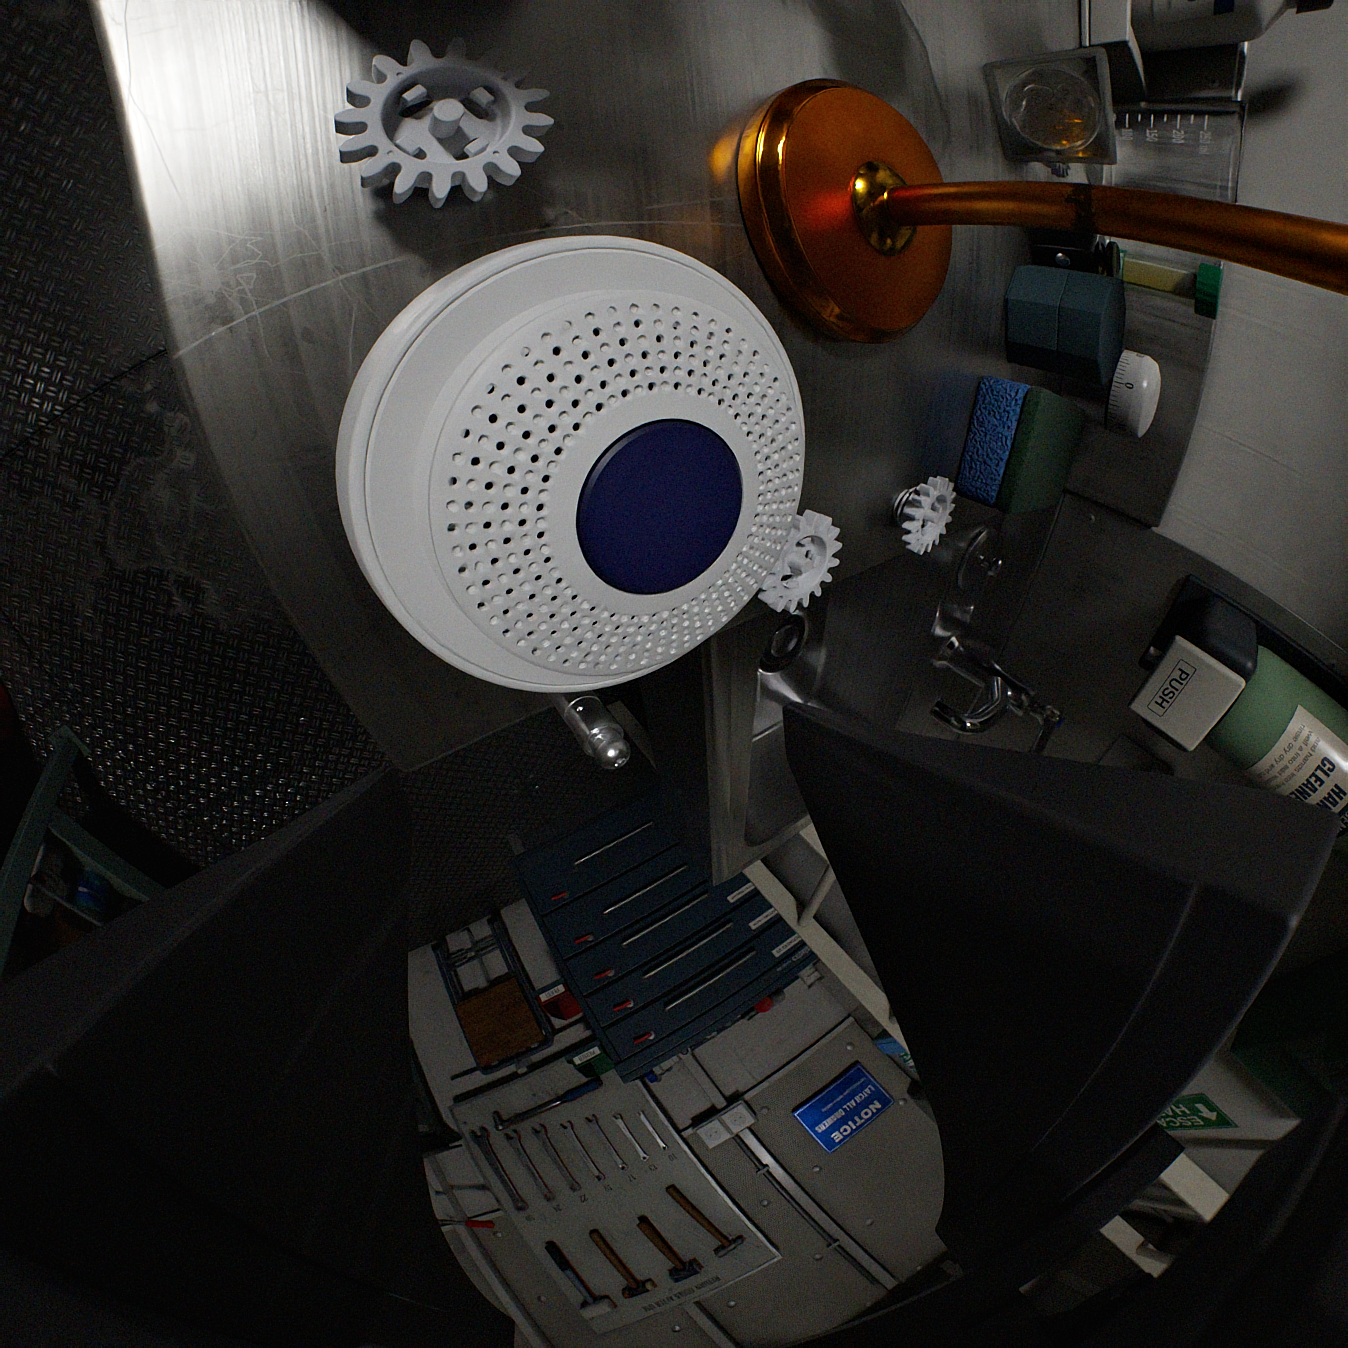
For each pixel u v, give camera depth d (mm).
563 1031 1339
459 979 1536
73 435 296
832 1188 851
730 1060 1288
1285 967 164
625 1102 1117
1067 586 347
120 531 447
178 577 569
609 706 1435
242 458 57
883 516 176
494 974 1562
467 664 89
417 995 1465
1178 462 206
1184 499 220
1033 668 414
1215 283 87
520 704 130
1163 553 253
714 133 58
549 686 104
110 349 271
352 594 86
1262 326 97
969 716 367
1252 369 122
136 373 332
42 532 319
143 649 570
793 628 478
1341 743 109
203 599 623
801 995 1454
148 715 625
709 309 61
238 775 835
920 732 584
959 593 394
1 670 317
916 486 177
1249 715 169
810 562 138
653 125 53
